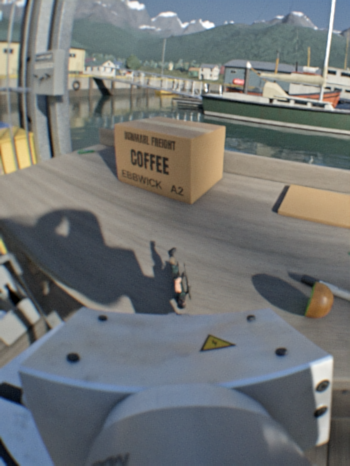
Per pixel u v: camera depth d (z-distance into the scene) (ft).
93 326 0.238
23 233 0.848
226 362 0.229
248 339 0.305
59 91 2.446
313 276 1.171
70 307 1.632
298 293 1.036
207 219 1.609
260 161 2.496
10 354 0.926
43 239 0.894
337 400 1.292
